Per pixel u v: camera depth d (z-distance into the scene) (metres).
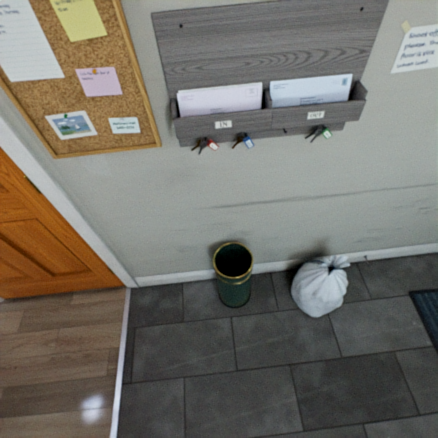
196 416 1.406
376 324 1.620
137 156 0.956
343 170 1.119
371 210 1.384
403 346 1.543
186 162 1.002
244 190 1.161
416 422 1.338
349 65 0.751
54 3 0.576
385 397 1.407
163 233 1.367
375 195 1.282
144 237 1.380
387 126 0.954
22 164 0.917
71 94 0.742
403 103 0.882
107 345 1.632
